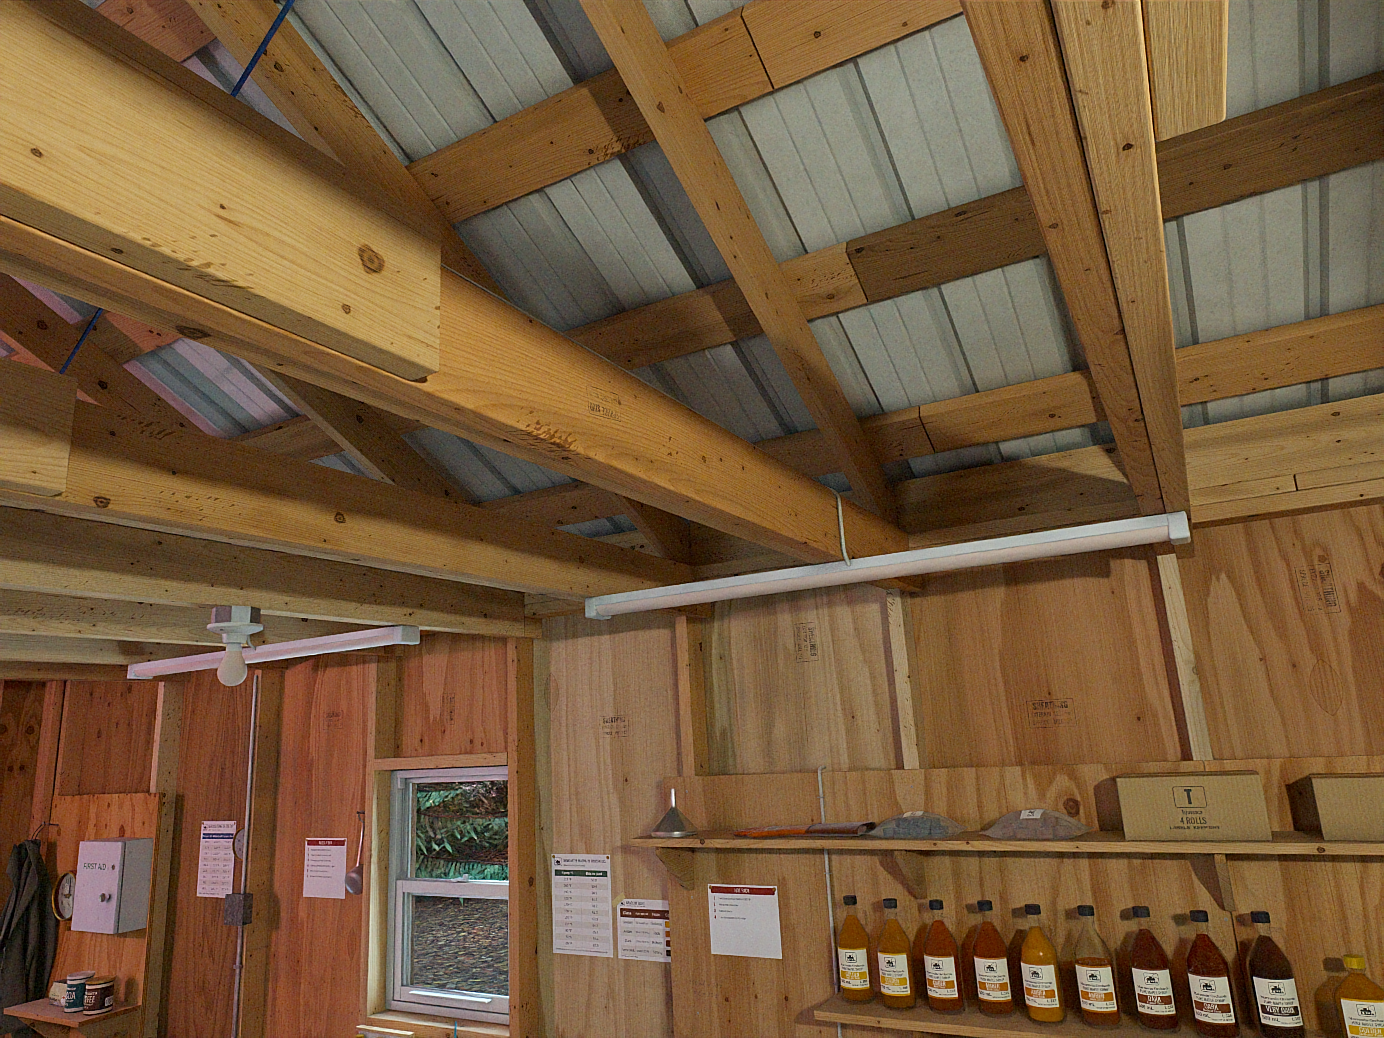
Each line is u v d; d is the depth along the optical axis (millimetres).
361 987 2927
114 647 2966
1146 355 869
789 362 1915
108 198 578
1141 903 1900
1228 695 1976
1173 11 445
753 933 2300
